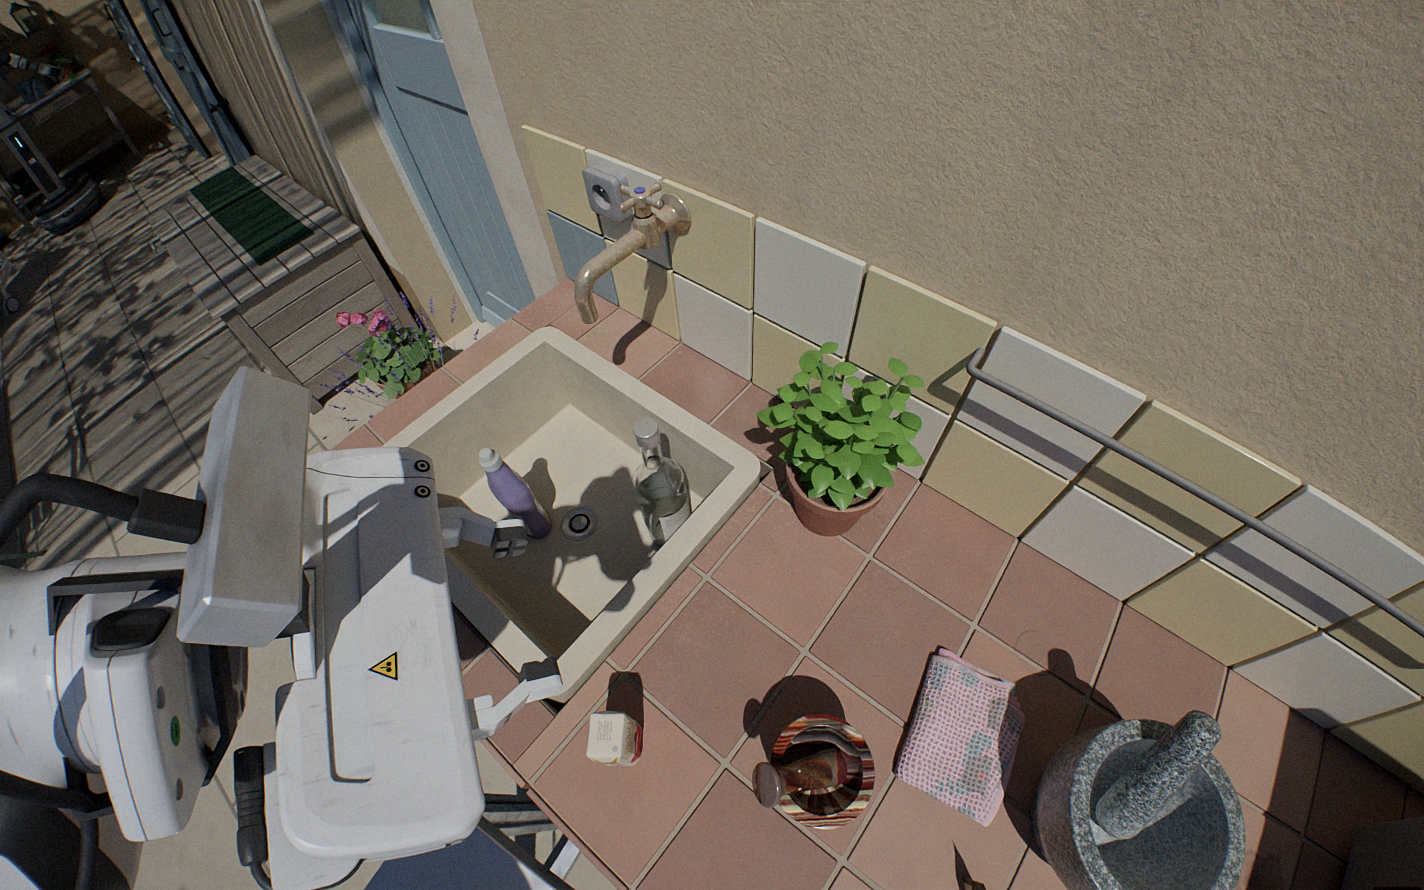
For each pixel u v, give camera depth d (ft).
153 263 8.805
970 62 1.278
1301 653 1.685
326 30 4.263
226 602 0.397
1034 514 2.177
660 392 2.880
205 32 5.334
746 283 2.378
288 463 0.521
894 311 1.956
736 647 2.108
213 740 0.607
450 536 0.946
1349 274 1.011
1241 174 1.052
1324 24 0.764
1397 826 1.340
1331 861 1.520
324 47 4.332
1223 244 1.170
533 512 2.804
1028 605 2.183
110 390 6.868
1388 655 1.424
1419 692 1.393
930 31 1.284
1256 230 1.101
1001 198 1.469
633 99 2.092
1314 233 1.017
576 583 2.834
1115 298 1.441
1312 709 1.791
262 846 0.540
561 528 3.018
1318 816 1.625
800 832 1.735
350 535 0.819
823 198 1.861
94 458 6.125
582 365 2.947
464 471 3.064
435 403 2.853
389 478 0.909
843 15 1.389
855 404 2.005
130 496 0.394
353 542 0.814
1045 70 1.183
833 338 2.262
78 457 6.137
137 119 12.293
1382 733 1.595
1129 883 1.434
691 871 1.669
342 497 0.854
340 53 4.470
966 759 1.792
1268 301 1.175
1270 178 1.016
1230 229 1.139
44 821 0.444
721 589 2.259
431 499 0.922
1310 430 1.281
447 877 1.616
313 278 5.695
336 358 6.396
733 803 1.789
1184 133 1.080
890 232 1.784
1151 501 1.753
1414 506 1.168
